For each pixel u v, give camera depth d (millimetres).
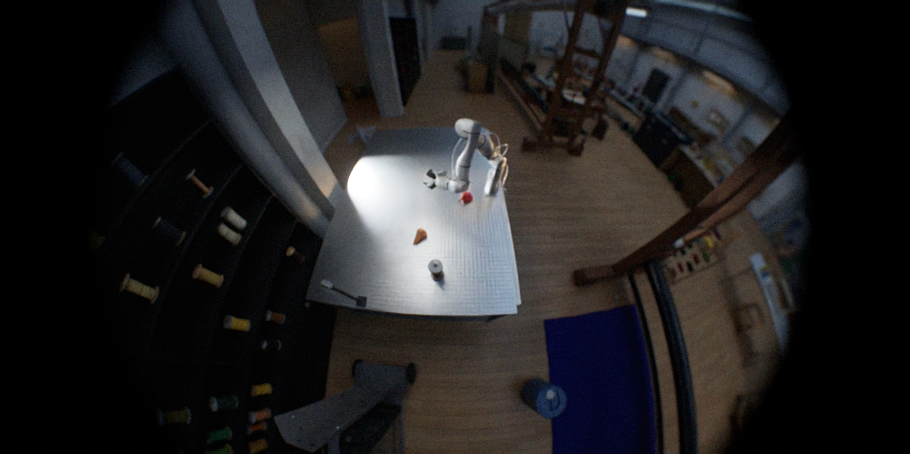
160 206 368
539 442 940
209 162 645
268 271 935
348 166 2909
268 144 888
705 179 2037
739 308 1014
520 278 1839
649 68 5763
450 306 971
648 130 3065
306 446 333
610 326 1459
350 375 1303
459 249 1165
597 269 1622
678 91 4596
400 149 1775
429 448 966
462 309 961
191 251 546
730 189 479
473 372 1357
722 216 705
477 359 1421
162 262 334
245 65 546
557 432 965
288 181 1101
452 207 1352
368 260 1124
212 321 475
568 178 2690
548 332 1507
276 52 1587
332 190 1623
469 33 5725
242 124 666
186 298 473
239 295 820
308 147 1235
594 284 1742
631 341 1327
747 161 348
